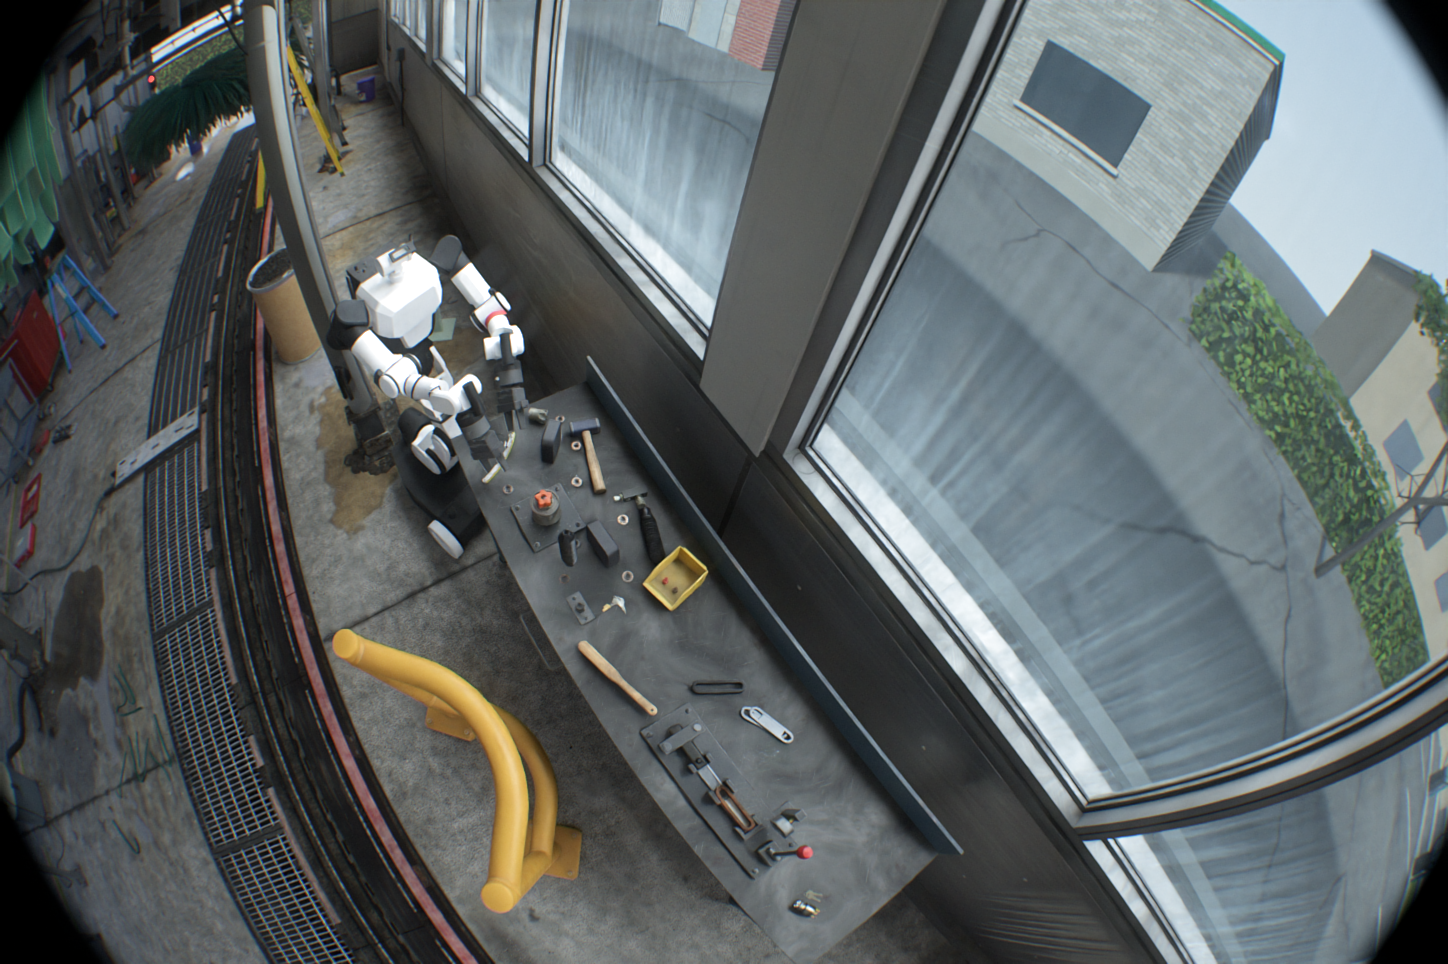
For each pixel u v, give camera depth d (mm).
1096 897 892
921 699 1275
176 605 1675
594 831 1799
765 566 1678
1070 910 998
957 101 629
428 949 1265
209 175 3785
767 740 1336
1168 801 708
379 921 1264
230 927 864
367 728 1767
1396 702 240
